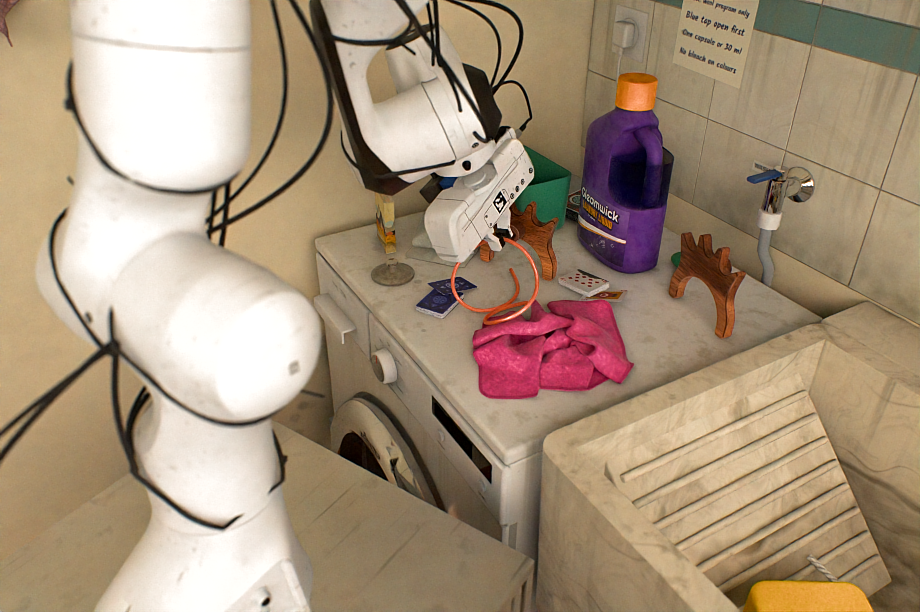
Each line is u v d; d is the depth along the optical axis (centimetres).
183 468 59.9
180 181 50.2
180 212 57.2
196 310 50.3
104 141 48.3
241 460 61.8
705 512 91.6
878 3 96.9
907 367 97.0
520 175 107.8
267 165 125.5
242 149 52.6
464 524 83.5
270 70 118.3
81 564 78.8
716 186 128.6
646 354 103.9
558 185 128.1
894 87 98.1
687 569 71.2
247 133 53.0
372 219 140.8
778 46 111.0
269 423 64.3
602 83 146.3
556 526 86.7
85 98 48.1
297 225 133.6
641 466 89.7
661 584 71.1
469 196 99.0
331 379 147.1
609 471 88.7
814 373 104.9
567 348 101.3
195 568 65.4
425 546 81.0
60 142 108.2
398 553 80.2
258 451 63.3
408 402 111.3
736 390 96.4
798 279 120.1
